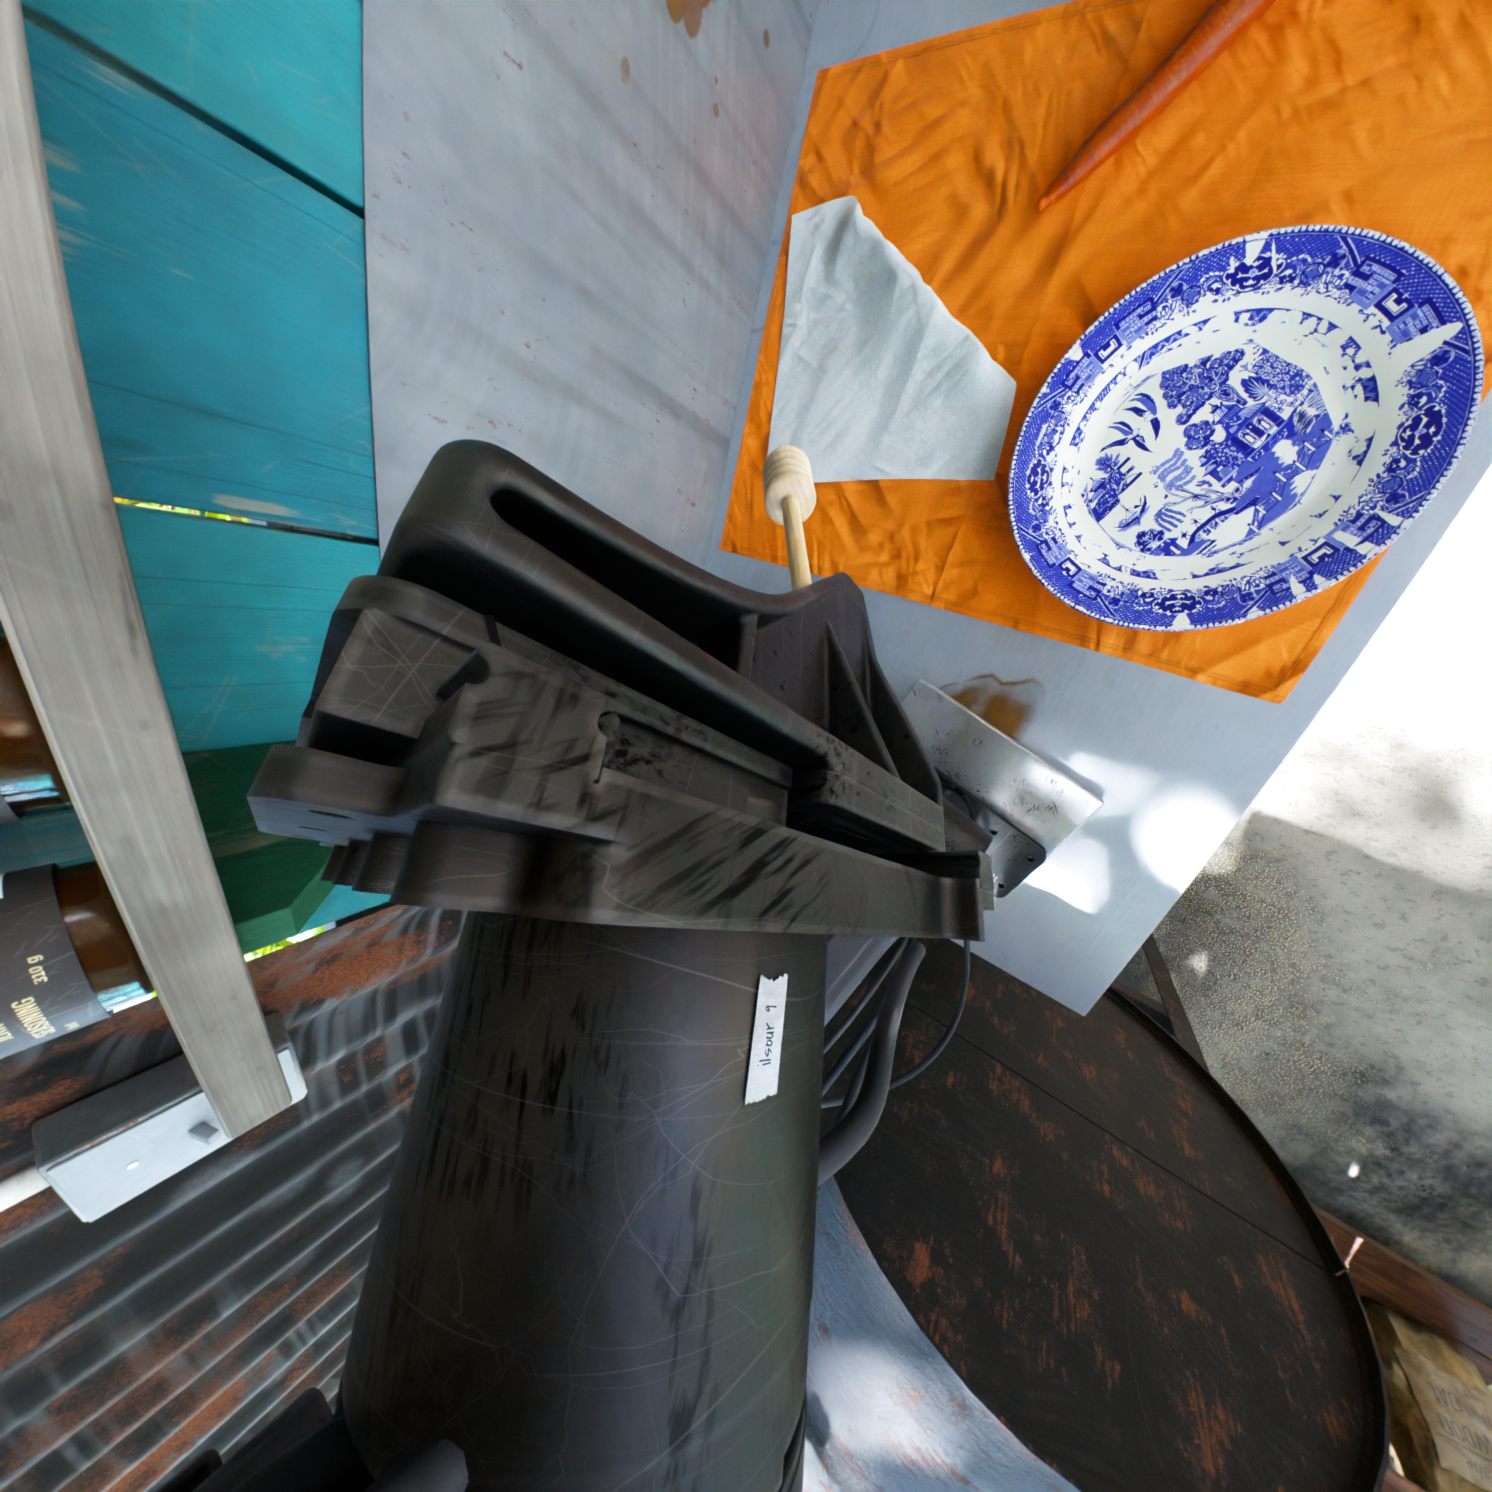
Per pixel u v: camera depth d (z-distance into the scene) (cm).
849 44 36.2
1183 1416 27.1
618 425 38.8
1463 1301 82.9
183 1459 44.2
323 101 19.7
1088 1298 32.1
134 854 12.4
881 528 43.4
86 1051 27.1
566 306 31.7
